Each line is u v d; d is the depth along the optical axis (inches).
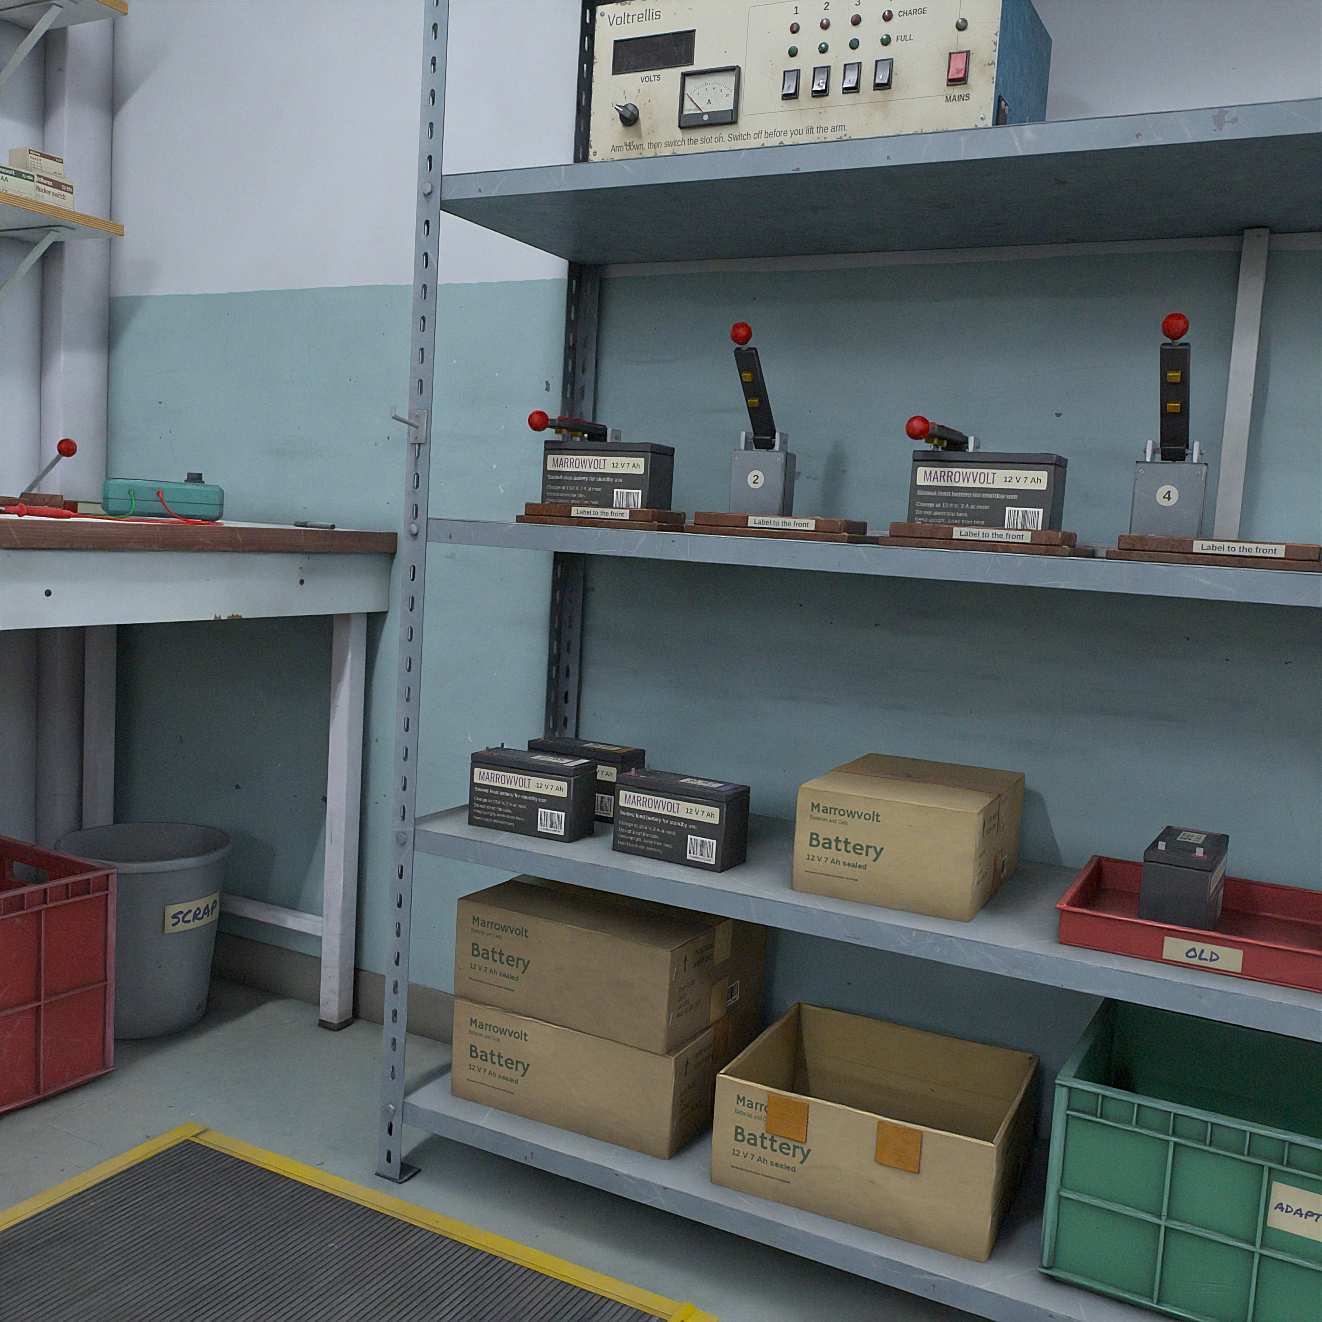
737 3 55.21
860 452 68.56
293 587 76.08
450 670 81.97
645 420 74.41
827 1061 67.98
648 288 73.79
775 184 55.13
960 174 51.98
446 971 83.60
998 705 65.99
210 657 91.70
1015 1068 63.66
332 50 83.31
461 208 62.87
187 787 93.58
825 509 69.66
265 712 89.57
